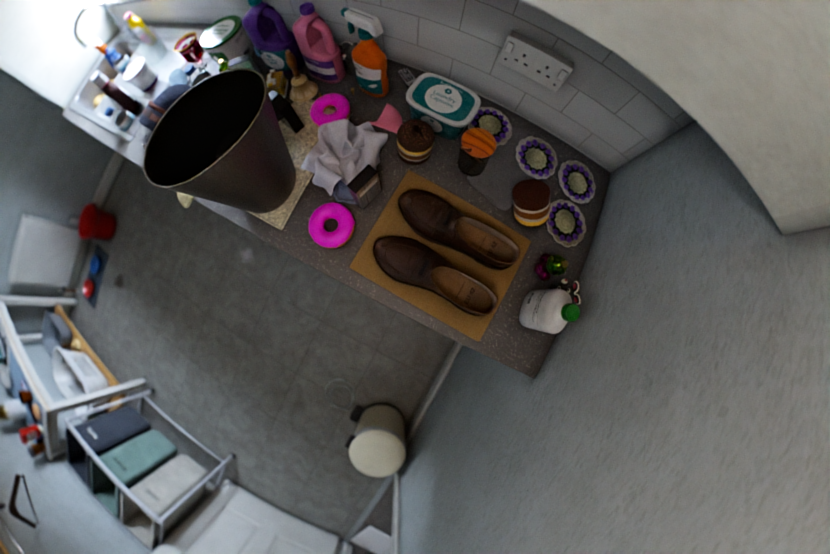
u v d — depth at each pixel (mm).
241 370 1536
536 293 612
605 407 385
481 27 492
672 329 320
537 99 620
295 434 1506
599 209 688
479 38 526
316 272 1585
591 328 535
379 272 670
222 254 1592
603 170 698
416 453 1176
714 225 289
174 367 1531
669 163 441
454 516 593
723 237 266
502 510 457
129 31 722
